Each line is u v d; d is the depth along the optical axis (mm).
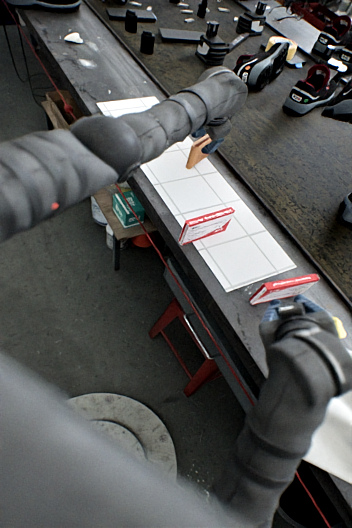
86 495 92
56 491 91
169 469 1151
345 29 1547
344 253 890
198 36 1442
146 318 1498
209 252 824
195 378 1180
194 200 914
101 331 1436
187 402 1326
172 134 522
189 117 538
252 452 378
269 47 1421
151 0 1641
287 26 1708
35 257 1586
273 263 834
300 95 1158
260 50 1501
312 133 1185
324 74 1174
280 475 369
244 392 816
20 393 107
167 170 965
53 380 1299
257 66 1226
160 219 869
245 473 382
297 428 353
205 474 1197
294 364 337
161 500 96
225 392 1369
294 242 881
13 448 95
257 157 1061
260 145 1099
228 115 659
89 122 405
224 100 597
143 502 94
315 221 940
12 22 2756
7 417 100
